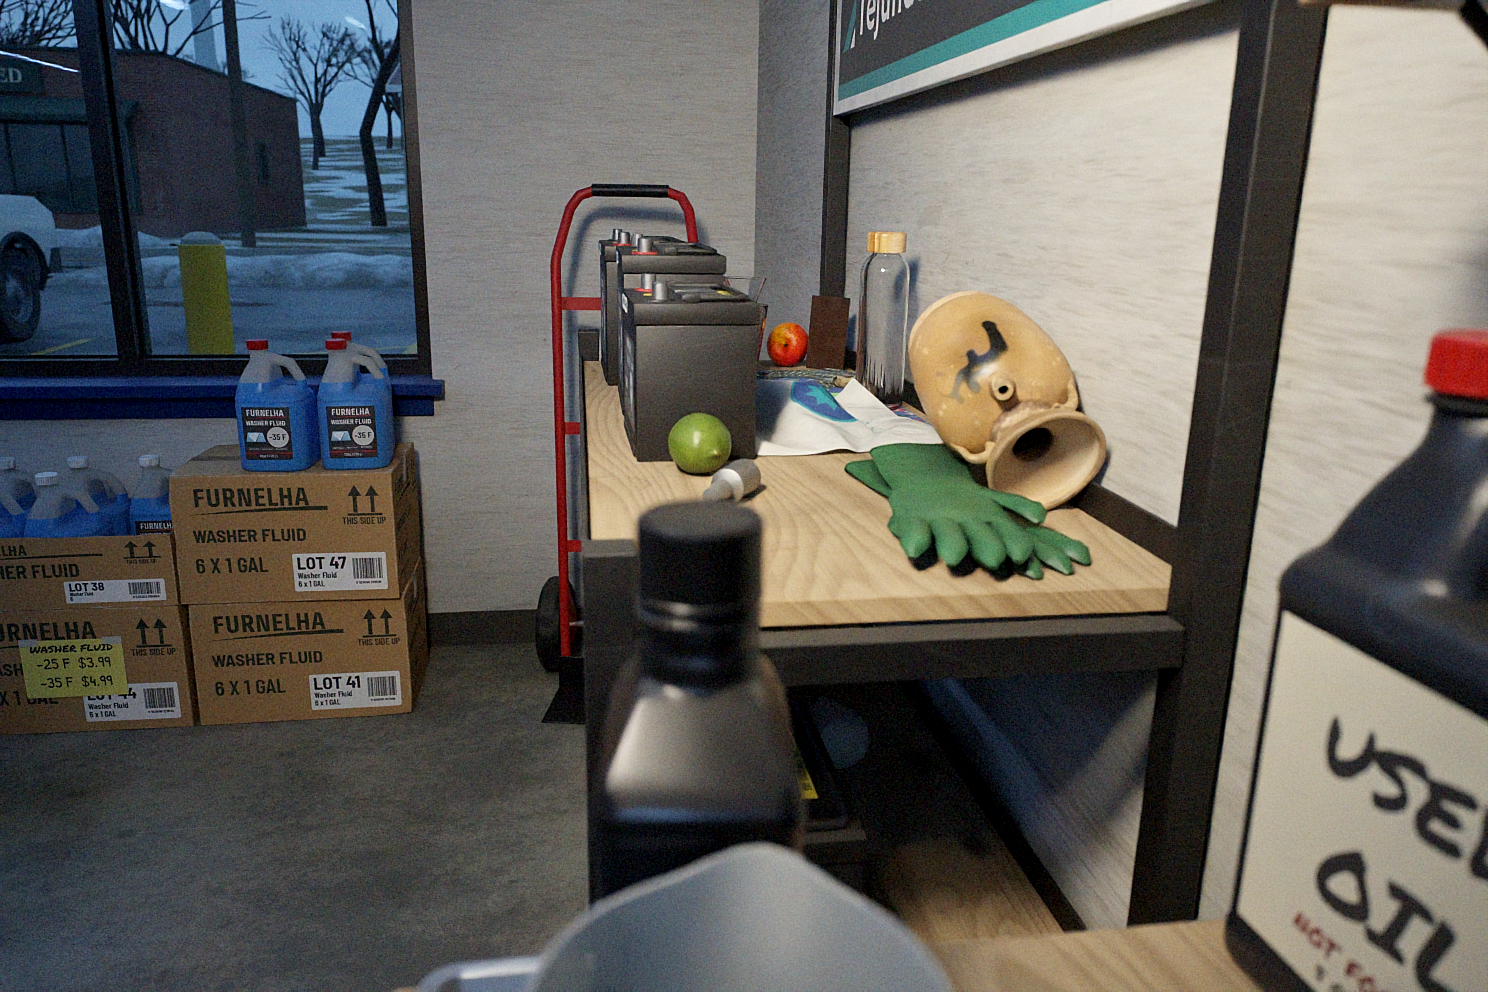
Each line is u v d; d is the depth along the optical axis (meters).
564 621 2.729
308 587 2.492
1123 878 0.953
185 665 2.500
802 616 0.755
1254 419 0.727
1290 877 0.483
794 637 0.738
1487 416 0.431
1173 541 0.835
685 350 1.114
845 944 0.302
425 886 1.966
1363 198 0.645
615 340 1.587
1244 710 0.772
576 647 3.026
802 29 2.209
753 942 0.318
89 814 2.174
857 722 1.305
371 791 2.277
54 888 1.942
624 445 1.216
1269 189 0.687
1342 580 0.455
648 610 0.365
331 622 2.531
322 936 1.829
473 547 2.963
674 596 0.353
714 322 1.110
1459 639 0.397
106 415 2.723
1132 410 0.920
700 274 1.325
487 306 2.804
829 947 0.306
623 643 0.702
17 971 1.734
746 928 0.319
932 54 1.297
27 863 2.013
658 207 2.803
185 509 2.411
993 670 0.752
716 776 0.346
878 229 1.684
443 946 1.810
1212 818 0.815
